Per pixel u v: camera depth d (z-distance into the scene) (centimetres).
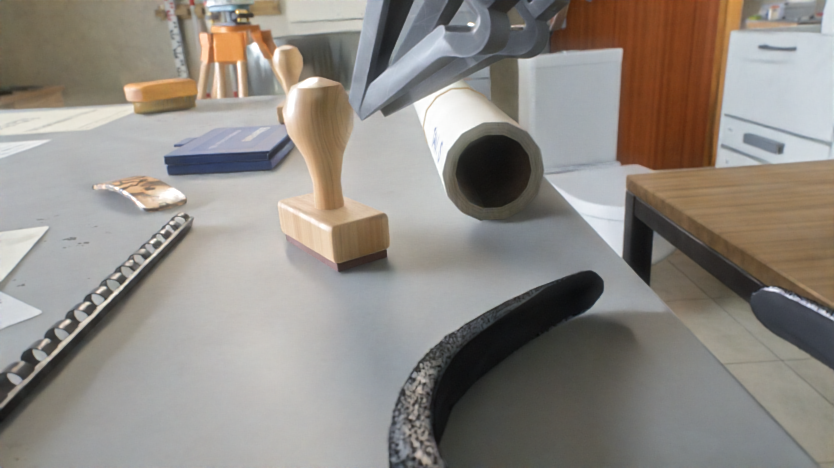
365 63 24.1
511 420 16.7
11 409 18.5
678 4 340.4
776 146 184.7
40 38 347.9
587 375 18.5
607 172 203.4
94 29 347.4
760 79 195.0
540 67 204.8
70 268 29.6
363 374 19.3
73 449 16.8
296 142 27.3
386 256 28.4
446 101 41.0
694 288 220.8
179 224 32.7
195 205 38.7
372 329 22.0
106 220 36.7
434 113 41.2
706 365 18.7
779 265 41.2
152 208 37.2
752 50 198.4
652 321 21.4
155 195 38.5
